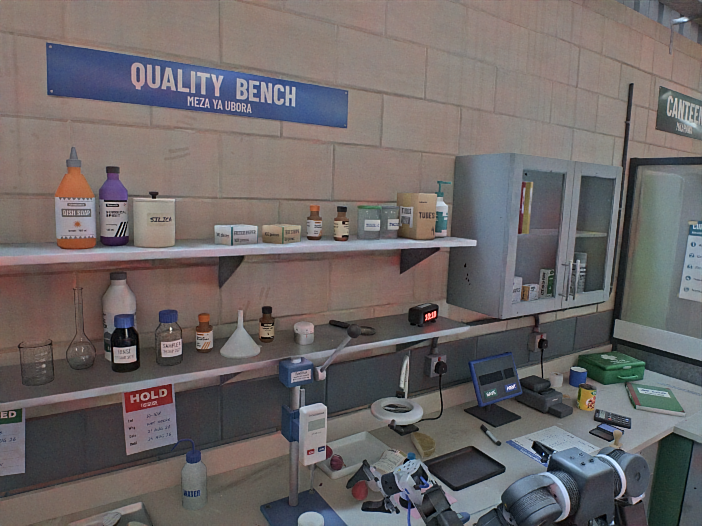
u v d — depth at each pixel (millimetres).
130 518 1314
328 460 1657
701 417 2070
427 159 1884
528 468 1647
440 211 1735
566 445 1809
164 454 1476
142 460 1440
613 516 1091
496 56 2012
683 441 1982
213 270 1477
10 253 1005
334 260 1714
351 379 1828
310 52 1552
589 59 2373
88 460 1352
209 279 1474
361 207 1556
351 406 1846
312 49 1554
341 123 1644
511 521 1031
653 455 1979
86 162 1248
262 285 1575
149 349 1380
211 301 1487
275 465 1618
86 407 1333
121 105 1276
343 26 1607
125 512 1332
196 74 1364
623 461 1122
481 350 2219
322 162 1632
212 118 1412
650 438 1876
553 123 2283
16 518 1246
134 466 1425
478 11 1925
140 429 1416
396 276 1879
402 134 1800
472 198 1888
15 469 1246
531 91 2164
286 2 1484
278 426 1685
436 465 1648
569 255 1977
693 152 3153
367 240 1563
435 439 1833
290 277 1627
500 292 1797
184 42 1339
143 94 1296
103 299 1247
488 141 2055
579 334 2662
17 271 1198
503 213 1763
